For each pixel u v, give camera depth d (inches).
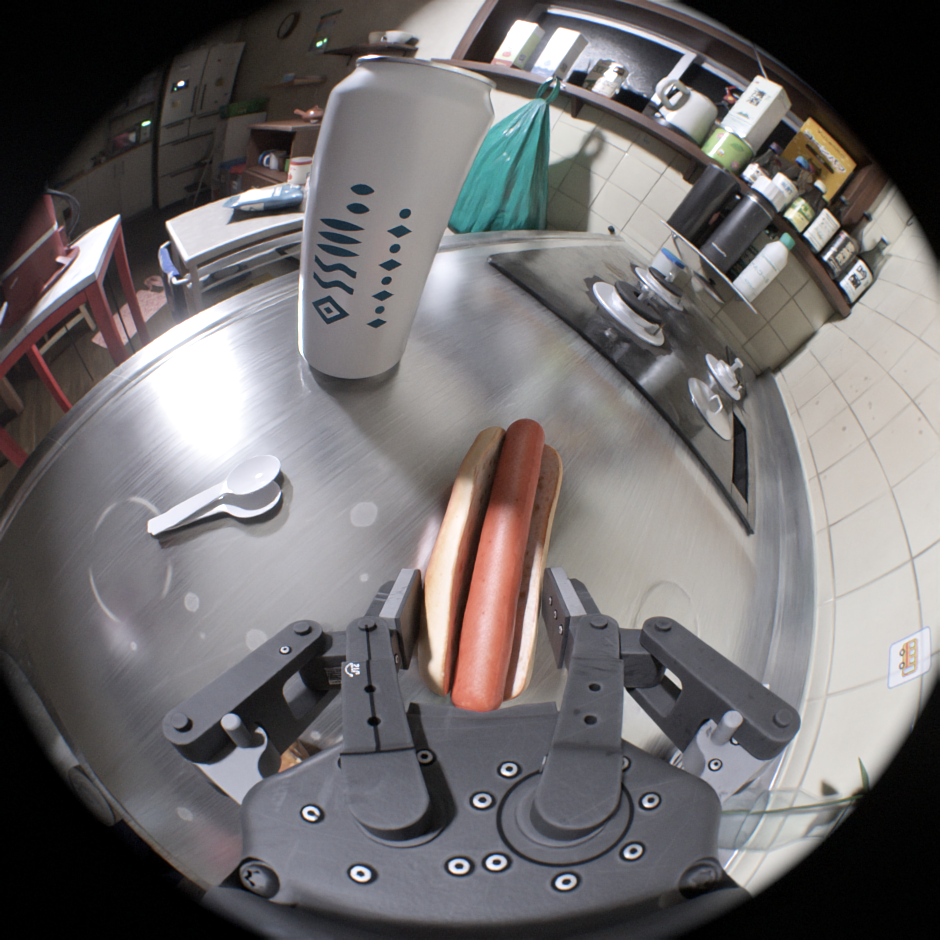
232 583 4.30
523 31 9.65
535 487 5.54
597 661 2.36
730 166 12.80
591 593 6.62
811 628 6.74
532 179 23.80
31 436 15.80
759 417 18.71
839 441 10.90
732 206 15.87
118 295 34.01
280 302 7.30
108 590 2.96
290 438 5.85
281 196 21.18
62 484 2.92
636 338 13.01
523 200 25.61
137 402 4.62
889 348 6.42
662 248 24.41
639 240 27.17
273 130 23.34
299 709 2.59
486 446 5.59
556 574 4.55
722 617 7.79
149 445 4.48
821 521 10.08
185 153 37.15
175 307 21.44
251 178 32.18
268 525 5.00
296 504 5.37
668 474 9.58
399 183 3.15
